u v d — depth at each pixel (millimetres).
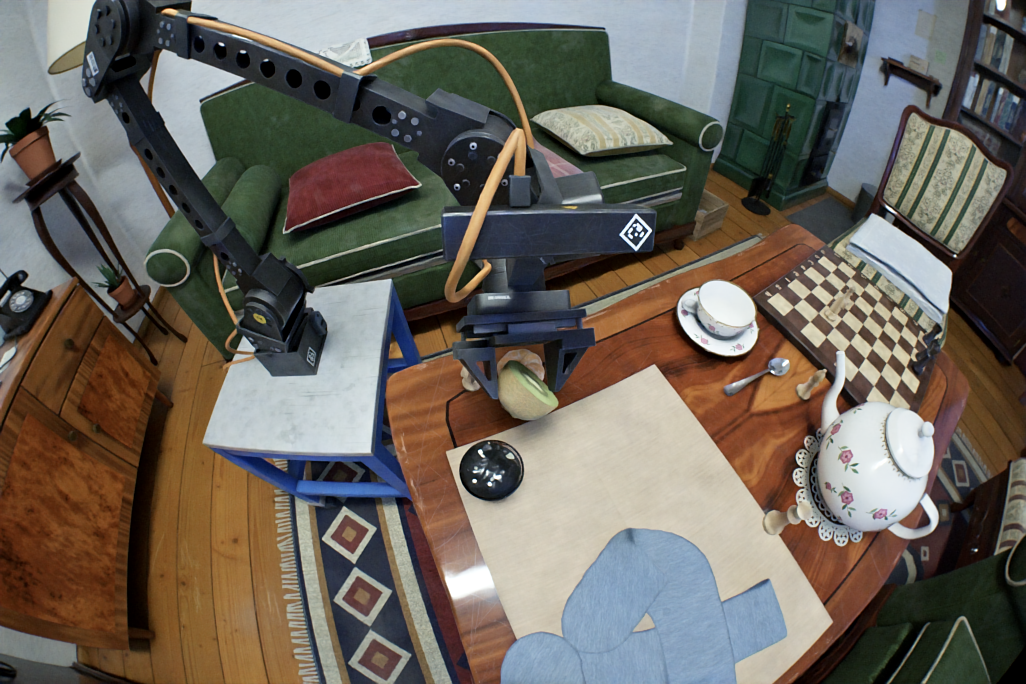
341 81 217
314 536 655
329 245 854
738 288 446
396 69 1167
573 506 304
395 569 604
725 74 1583
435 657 442
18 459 236
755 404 357
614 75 1669
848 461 199
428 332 1177
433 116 243
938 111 791
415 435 385
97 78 181
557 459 347
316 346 527
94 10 134
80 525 321
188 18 174
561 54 1330
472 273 1035
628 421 371
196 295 747
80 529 314
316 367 510
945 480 362
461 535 292
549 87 1385
